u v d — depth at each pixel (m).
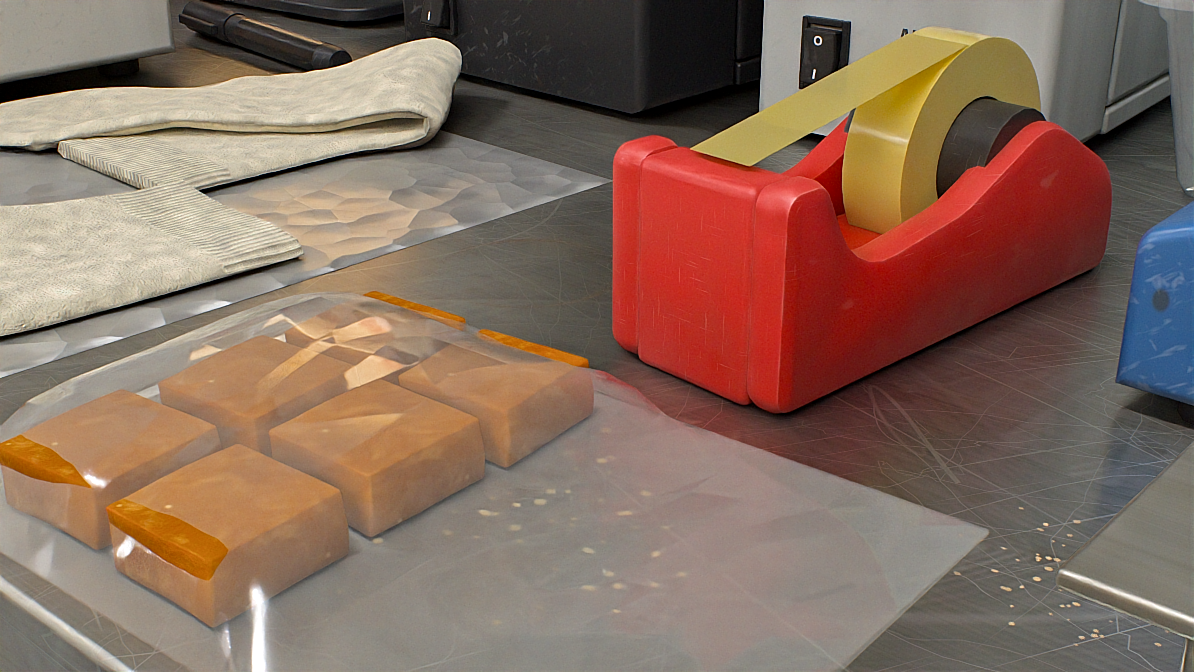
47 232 0.438
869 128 0.384
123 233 0.441
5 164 0.526
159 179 0.489
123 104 0.576
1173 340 0.329
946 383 0.359
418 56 0.578
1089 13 0.498
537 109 0.596
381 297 0.372
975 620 0.268
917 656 0.258
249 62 0.672
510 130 0.567
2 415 0.344
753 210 0.326
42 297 0.392
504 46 0.613
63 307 0.392
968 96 0.388
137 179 0.494
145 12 0.635
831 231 0.330
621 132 0.564
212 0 0.806
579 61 0.585
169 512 0.274
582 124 0.575
